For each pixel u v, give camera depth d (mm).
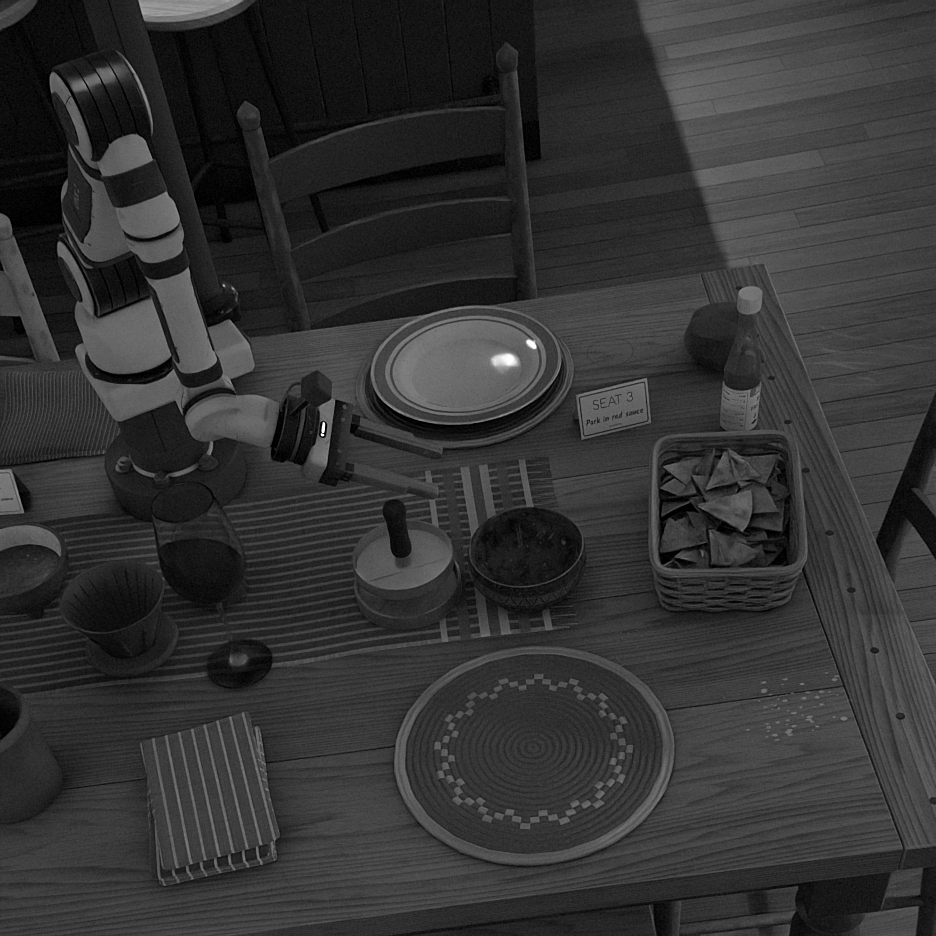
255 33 2976
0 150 3449
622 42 3907
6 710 1365
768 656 1417
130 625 1408
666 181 3443
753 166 3439
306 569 1572
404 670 1457
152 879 1314
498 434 1686
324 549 1590
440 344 1805
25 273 1859
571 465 1644
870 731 1341
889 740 1332
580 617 1481
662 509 1520
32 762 1336
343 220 3487
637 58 3842
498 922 1408
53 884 1322
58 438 1766
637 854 1276
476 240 3370
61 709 1469
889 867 1276
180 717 1445
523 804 1320
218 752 1368
